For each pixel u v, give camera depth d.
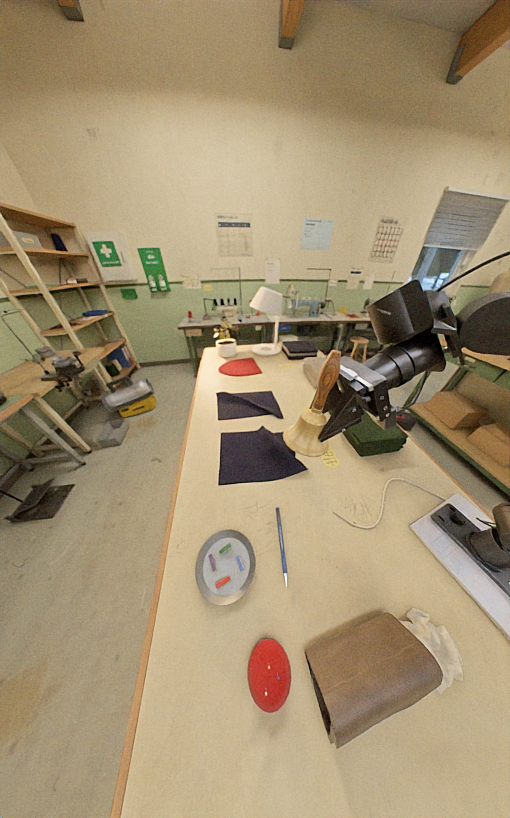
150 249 2.049
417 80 1.515
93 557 1.001
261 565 0.339
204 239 2.077
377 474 0.489
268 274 2.420
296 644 0.260
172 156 1.626
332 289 2.663
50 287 1.479
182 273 2.261
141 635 0.776
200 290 2.420
